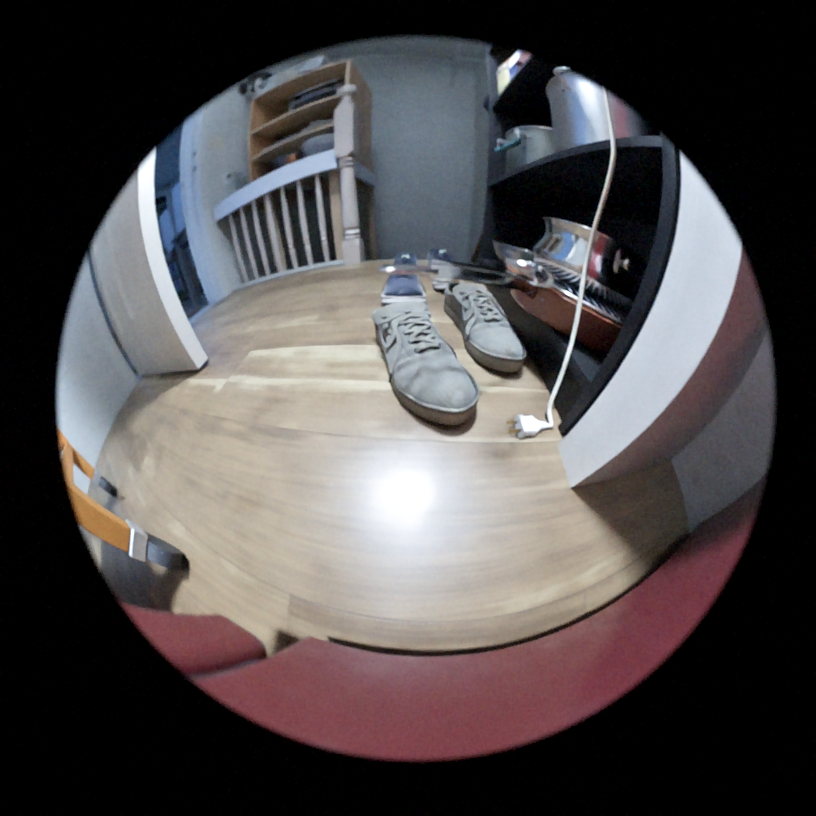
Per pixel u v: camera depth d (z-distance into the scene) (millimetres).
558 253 204
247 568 115
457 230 1951
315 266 901
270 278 918
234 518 149
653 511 129
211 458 194
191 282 860
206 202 376
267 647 57
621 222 197
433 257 591
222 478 179
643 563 88
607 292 179
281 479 192
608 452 134
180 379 319
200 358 324
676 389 62
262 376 310
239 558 120
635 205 100
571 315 208
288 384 294
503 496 186
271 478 191
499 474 203
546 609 98
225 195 479
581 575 113
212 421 238
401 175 1438
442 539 160
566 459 200
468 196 1596
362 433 238
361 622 103
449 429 243
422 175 1433
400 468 209
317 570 133
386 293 449
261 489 180
